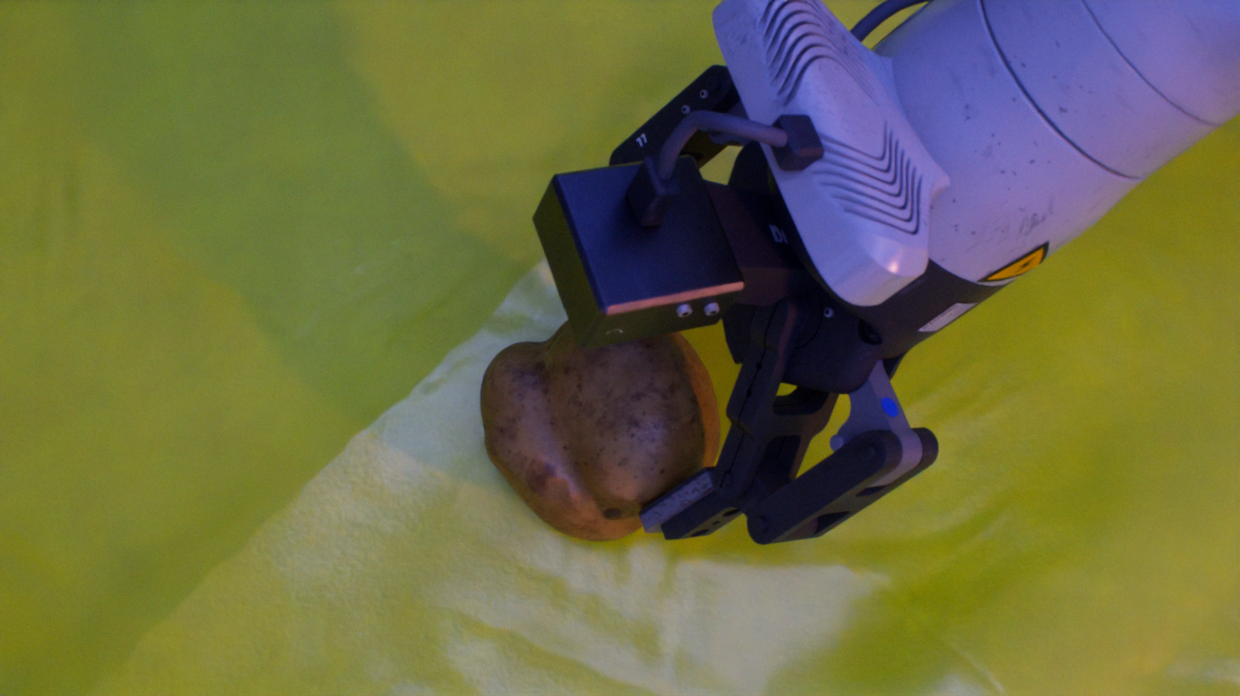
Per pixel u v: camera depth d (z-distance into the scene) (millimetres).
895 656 569
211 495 597
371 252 615
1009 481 586
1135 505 579
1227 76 380
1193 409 589
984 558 577
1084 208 422
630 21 631
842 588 581
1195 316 598
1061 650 564
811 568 584
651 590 584
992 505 584
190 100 632
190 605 585
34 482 602
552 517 555
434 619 585
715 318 450
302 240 618
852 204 392
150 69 636
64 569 594
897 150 412
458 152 622
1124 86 388
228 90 632
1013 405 593
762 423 495
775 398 511
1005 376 596
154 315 614
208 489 598
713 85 507
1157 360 595
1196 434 586
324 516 592
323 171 623
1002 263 437
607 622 583
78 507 599
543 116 624
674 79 622
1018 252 434
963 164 416
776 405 505
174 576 589
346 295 612
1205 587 574
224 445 602
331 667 583
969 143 413
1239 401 588
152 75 635
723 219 448
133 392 608
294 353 608
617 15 632
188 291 615
